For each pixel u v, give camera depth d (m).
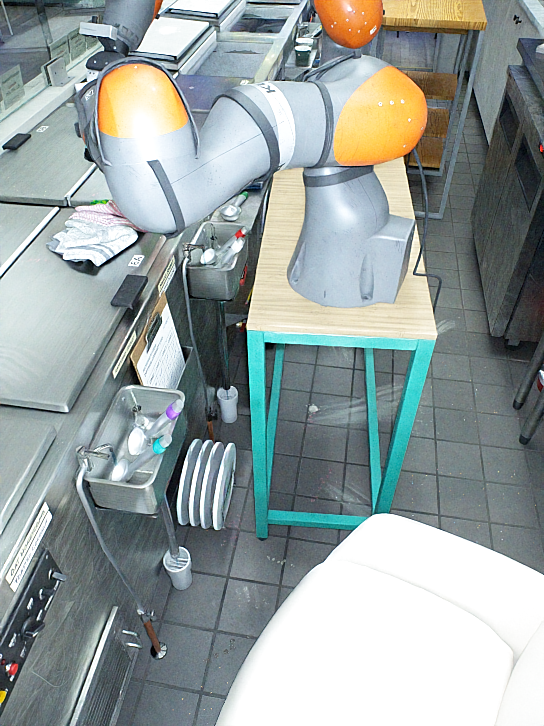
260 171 0.858
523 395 2.065
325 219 1.078
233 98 0.812
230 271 1.416
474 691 1.015
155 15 1.395
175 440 1.084
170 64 2.232
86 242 1.248
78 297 1.181
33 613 0.860
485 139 3.935
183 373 1.381
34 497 0.862
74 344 1.075
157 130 0.719
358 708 0.986
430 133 3.384
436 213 3.143
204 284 1.448
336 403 2.161
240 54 2.708
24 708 0.878
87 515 1.036
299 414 2.123
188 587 1.646
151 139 0.720
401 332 1.108
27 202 1.520
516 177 2.141
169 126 0.725
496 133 2.551
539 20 2.747
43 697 0.939
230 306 1.868
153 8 1.365
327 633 1.083
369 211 1.064
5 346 1.072
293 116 0.839
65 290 1.199
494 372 2.275
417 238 1.354
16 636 0.817
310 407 2.148
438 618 1.105
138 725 1.393
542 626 0.925
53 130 1.829
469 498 1.854
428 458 1.971
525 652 0.928
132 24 1.338
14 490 0.840
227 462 1.580
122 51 1.358
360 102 0.870
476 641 1.078
